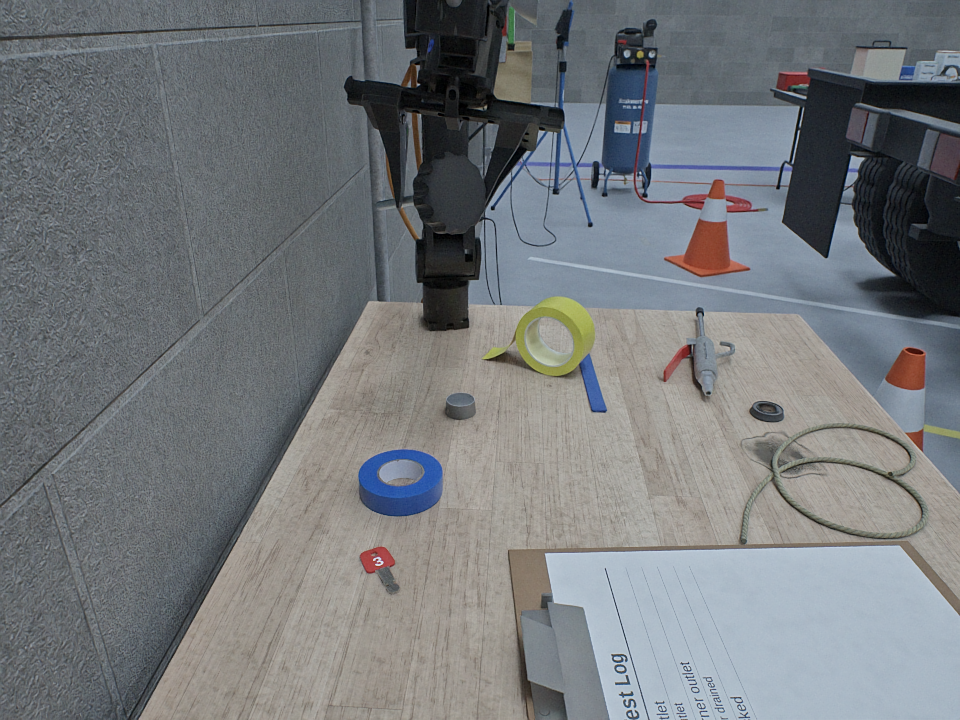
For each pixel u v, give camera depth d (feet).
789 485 2.088
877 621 1.607
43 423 1.229
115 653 1.482
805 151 11.340
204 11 1.787
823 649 1.535
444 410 2.465
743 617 1.614
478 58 1.775
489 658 1.520
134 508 1.536
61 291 1.265
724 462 2.192
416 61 2.686
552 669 1.432
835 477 2.126
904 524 1.932
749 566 1.764
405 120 1.885
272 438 2.402
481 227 14.860
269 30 2.242
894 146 8.386
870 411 2.482
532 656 1.433
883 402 6.189
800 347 2.955
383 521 1.926
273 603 1.657
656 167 21.015
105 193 1.389
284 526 1.904
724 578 1.726
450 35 1.595
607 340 3.004
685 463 2.186
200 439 1.849
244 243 2.099
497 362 2.807
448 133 2.739
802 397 2.569
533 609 1.633
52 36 1.218
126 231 1.467
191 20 1.719
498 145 1.787
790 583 1.712
